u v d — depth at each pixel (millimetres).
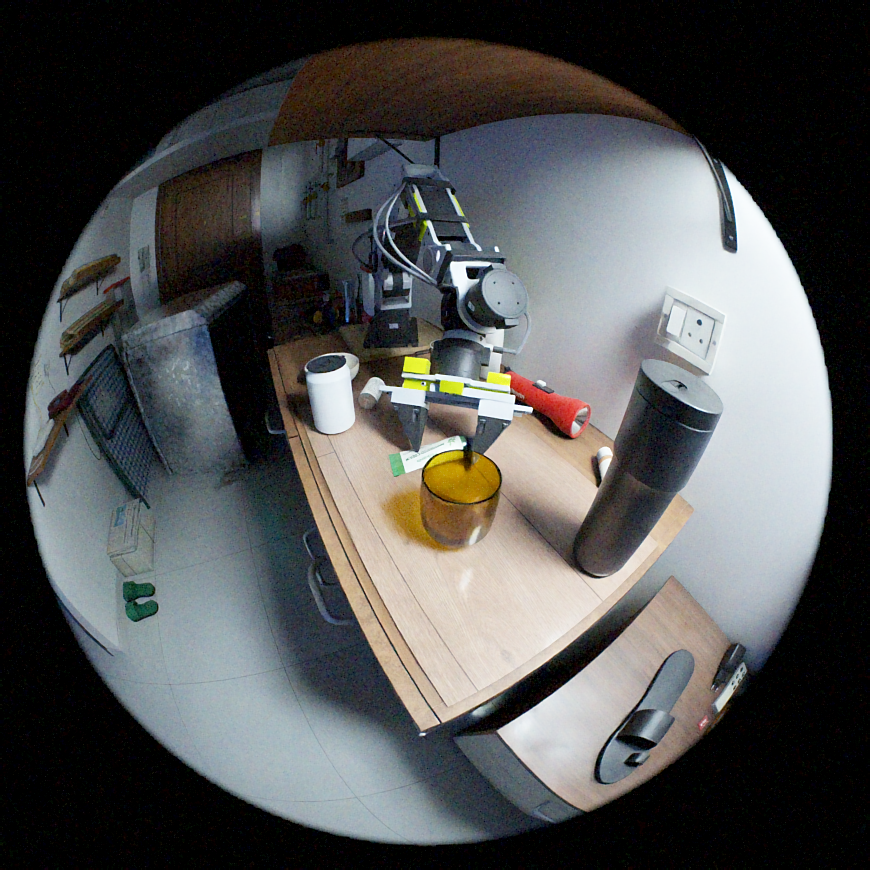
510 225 546
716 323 259
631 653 320
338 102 293
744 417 272
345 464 448
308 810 357
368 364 709
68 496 669
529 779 224
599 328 468
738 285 217
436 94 291
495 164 494
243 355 1724
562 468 449
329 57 100
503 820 362
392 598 296
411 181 404
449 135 549
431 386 422
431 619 279
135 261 1498
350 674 916
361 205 1135
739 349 254
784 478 209
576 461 466
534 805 249
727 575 311
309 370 437
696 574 375
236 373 1605
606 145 274
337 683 881
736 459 295
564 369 568
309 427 515
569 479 431
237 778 387
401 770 615
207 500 1510
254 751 562
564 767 197
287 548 1335
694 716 175
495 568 325
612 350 459
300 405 574
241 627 996
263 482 1651
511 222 540
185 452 1523
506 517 380
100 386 1108
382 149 776
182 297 1516
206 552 1252
